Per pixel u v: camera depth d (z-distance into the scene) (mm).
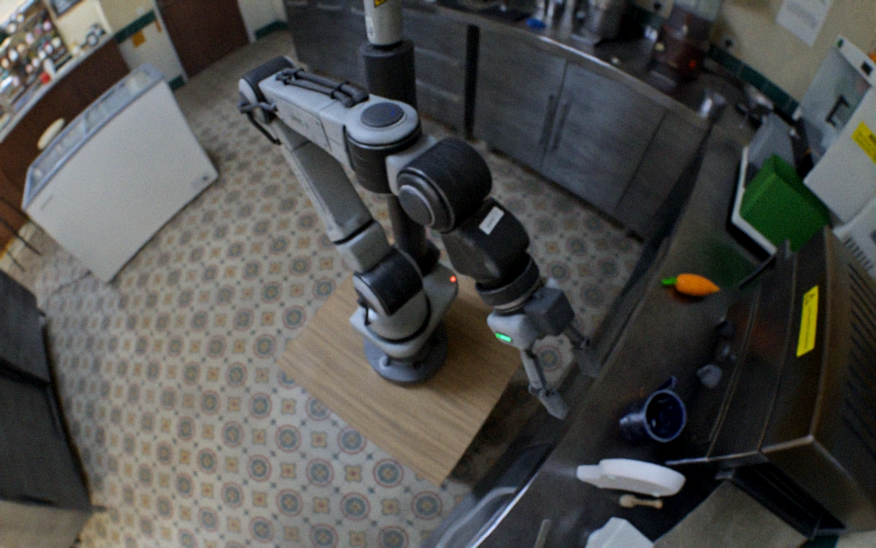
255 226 1855
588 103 1327
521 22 1295
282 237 1813
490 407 680
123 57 2091
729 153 893
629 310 699
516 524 449
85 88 1849
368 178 236
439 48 1620
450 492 1222
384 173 229
